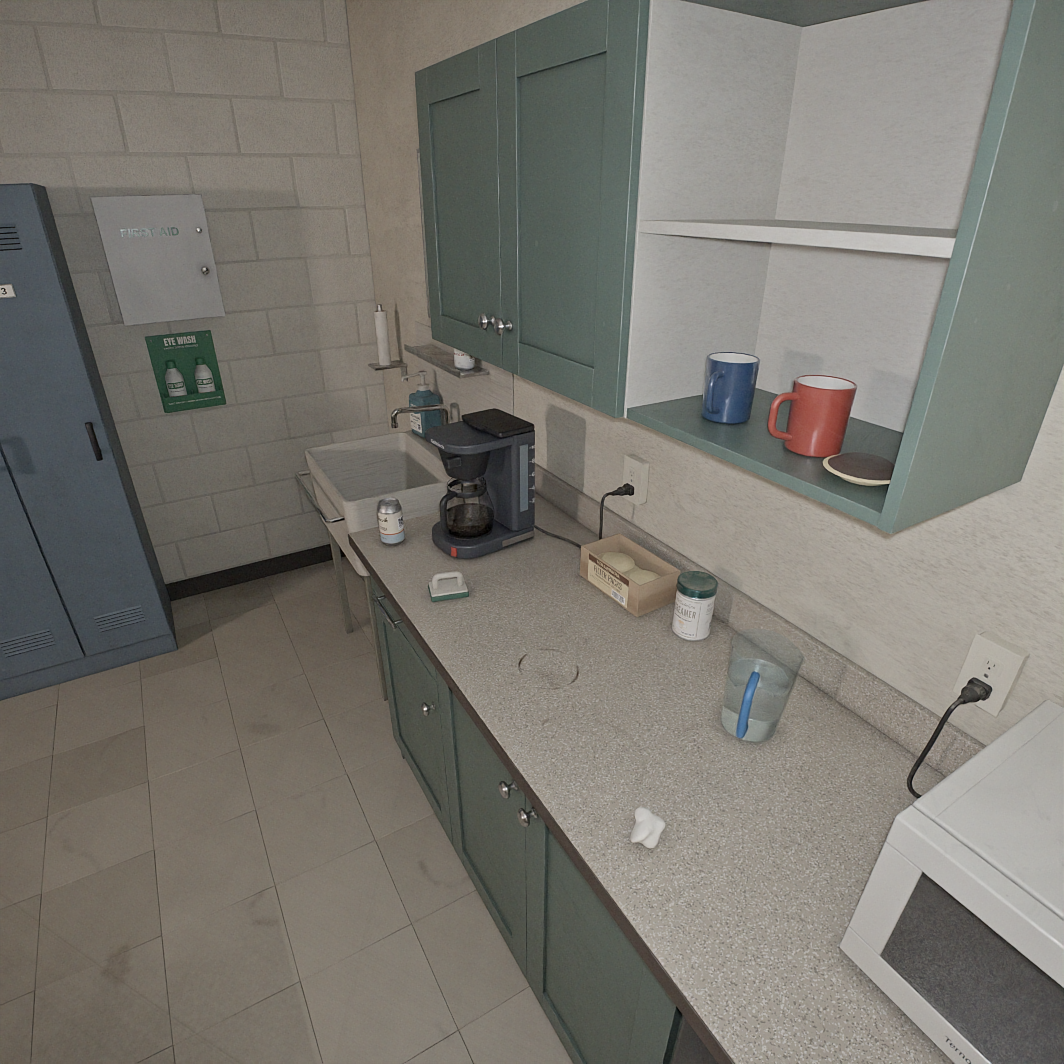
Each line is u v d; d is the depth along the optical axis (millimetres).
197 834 1964
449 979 1598
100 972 1590
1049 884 590
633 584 1426
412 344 2746
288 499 3219
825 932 817
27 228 1936
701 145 942
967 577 953
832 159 961
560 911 1200
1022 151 553
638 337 1030
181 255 2437
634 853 923
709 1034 719
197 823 1999
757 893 867
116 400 2652
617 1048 1121
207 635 2874
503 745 1109
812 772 1053
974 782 700
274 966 1619
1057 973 548
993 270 606
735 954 794
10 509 2222
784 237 741
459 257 1451
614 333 1025
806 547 1205
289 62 2473
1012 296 645
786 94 982
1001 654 909
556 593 1535
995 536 904
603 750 1099
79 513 2344
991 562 917
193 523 3024
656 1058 966
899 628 1075
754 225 780
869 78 882
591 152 976
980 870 607
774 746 1105
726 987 759
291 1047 1455
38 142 2189
